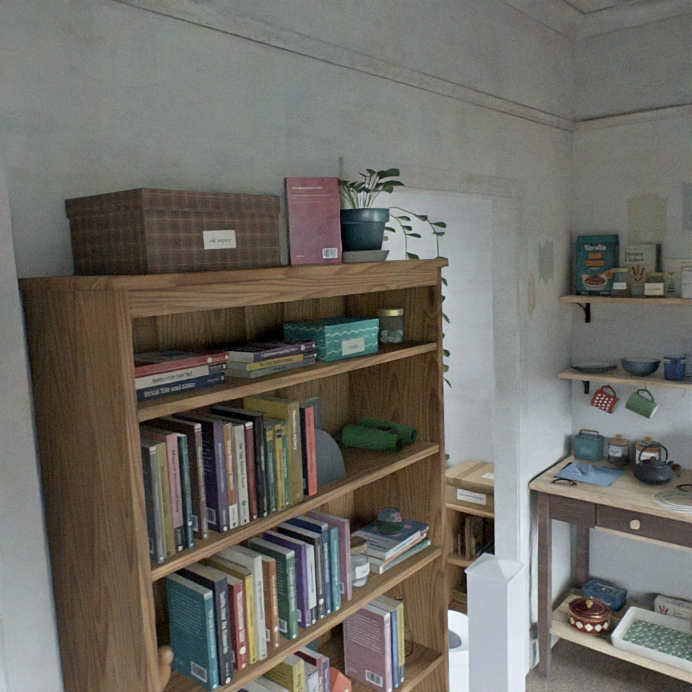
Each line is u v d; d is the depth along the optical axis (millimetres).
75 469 1108
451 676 2466
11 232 1037
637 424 2953
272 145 1611
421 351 1577
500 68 2441
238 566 1247
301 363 1329
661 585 2974
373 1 1869
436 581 1720
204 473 1176
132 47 1315
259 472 1216
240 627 1216
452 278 3466
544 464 2942
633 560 3041
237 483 1191
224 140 1500
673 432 2860
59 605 1215
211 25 1443
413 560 1629
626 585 3077
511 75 2508
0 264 1030
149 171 1360
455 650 2471
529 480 2833
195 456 1123
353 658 1639
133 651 1059
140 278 974
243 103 1536
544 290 2839
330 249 1403
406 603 1794
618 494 2585
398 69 1939
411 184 2041
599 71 2868
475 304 3398
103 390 1017
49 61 1193
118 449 1010
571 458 3045
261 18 1562
